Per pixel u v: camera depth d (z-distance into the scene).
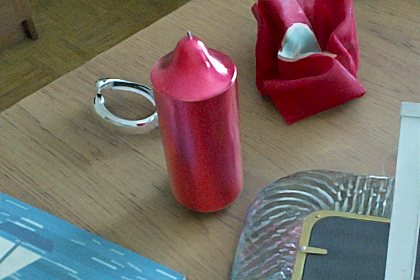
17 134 0.599
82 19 2.043
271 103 0.626
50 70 1.879
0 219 0.524
